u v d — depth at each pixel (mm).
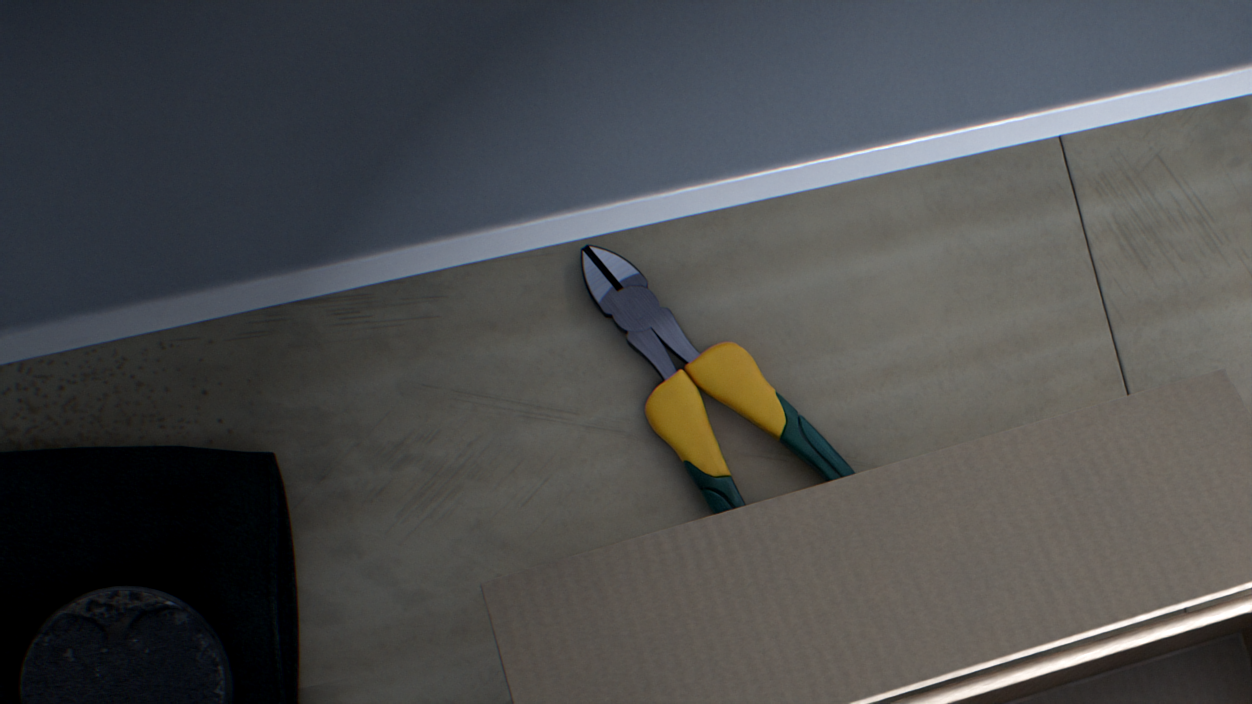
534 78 488
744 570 986
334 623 1082
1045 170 1138
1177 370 1137
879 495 1005
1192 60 504
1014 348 1129
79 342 487
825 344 1119
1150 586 968
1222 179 1148
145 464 1055
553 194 486
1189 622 966
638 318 1098
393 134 483
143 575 1052
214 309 488
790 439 1100
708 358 1098
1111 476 1003
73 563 1049
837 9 496
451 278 1101
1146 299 1138
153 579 1053
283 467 1085
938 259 1128
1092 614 961
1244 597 969
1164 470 1003
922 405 1122
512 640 972
